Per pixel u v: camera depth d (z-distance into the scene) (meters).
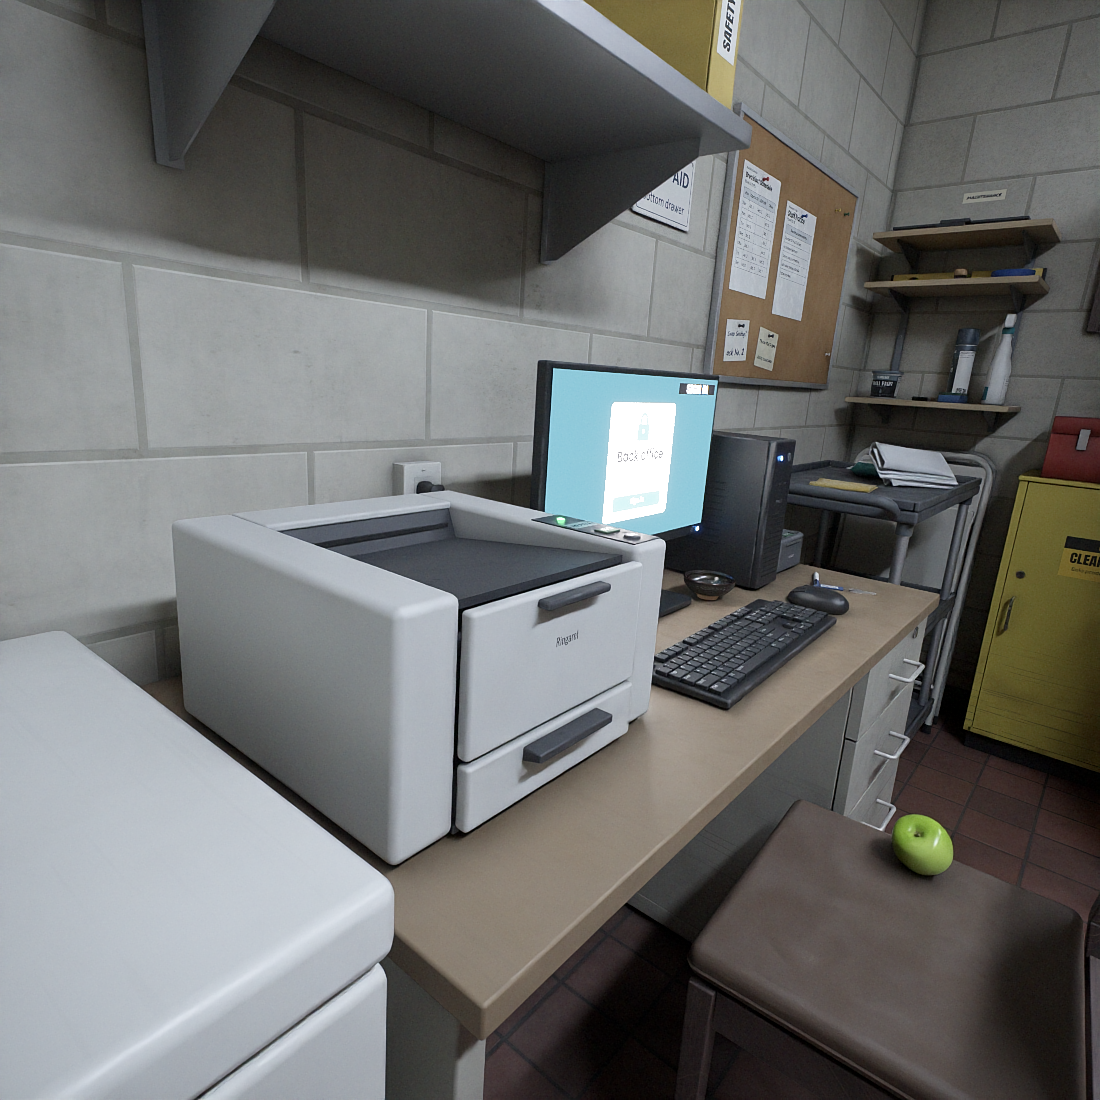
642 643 0.764
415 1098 0.520
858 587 1.424
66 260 0.697
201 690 0.708
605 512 1.095
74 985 0.319
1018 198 2.277
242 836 0.420
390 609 0.490
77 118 0.683
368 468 1.017
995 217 2.321
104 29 0.686
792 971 0.826
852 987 0.811
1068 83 2.165
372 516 0.797
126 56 0.703
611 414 1.054
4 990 0.315
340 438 0.971
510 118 0.976
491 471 1.216
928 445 2.540
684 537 1.419
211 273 0.800
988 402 2.232
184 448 0.816
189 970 0.329
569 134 1.023
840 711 1.165
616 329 1.412
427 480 1.069
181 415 0.806
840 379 2.494
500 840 0.586
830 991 0.803
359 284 0.946
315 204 0.878
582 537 0.760
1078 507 2.058
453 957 0.469
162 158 0.736
